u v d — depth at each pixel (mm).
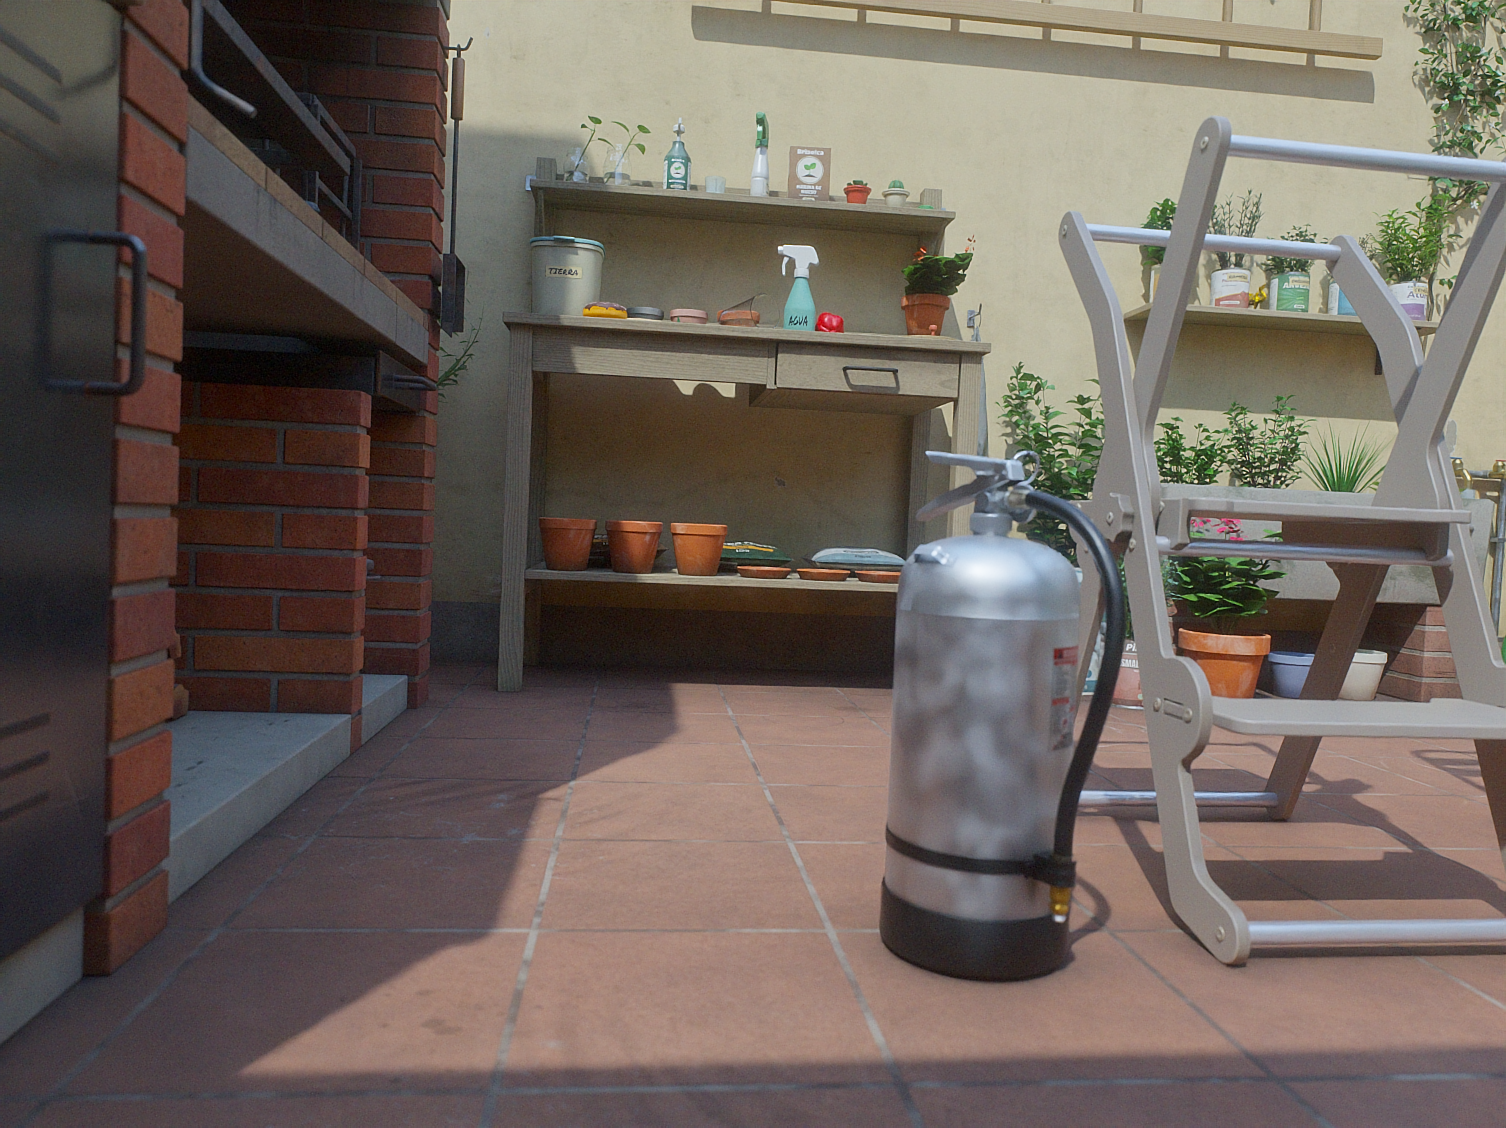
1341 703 1213
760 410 2982
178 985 912
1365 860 1428
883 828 1478
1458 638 1305
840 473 3014
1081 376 3079
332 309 1571
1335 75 3124
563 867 1258
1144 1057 860
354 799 1509
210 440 1718
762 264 2965
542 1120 734
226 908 1088
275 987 916
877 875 1279
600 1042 846
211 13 1219
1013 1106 779
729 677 2822
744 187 2950
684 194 2722
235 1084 762
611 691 2516
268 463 1733
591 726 2094
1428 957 1098
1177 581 2786
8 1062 778
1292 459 2943
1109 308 1354
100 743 897
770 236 2964
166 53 966
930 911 1000
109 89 869
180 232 1002
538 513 2858
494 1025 867
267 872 1198
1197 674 1131
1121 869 1343
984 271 3035
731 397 2971
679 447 2962
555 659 2949
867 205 2774
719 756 1881
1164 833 1174
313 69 2116
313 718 1708
